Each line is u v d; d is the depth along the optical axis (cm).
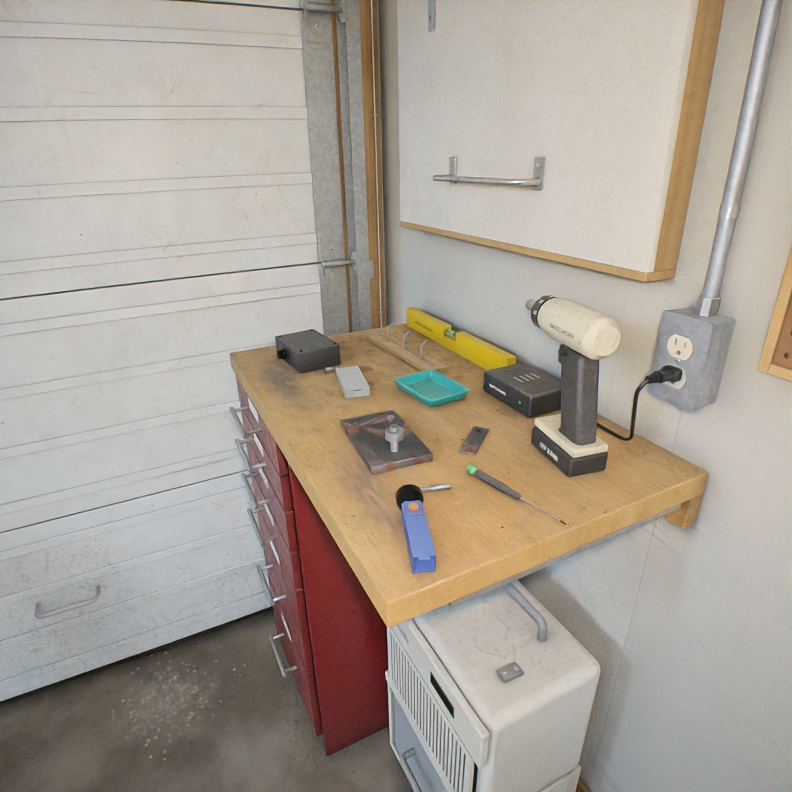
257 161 115.7
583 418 66.9
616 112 64.2
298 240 126.0
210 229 116.6
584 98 68.0
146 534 136.7
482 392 93.5
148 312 116.9
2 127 93.9
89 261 108.0
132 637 145.9
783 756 67.0
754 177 56.8
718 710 75.2
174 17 99.3
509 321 101.5
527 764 84.3
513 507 63.1
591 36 65.0
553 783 93.1
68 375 114.4
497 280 102.2
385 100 126.9
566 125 71.7
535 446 75.5
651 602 83.0
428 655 87.1
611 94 64.3
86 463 123.1
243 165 114.7
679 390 65.6
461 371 102.7
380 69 126.0
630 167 64.1
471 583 54.7
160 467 131.5
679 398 65.8
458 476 69.4
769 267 57.4
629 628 88.7
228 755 124.9
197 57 103.5
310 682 114.0
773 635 65.4
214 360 127.6
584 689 83.2
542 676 81.8
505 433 79.8
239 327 127.7
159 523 137.2
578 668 83.0
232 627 160.2
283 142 116.6
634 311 74.9
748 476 64.5
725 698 73.7
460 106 91.9
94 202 104.8
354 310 139.9
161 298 117.3
